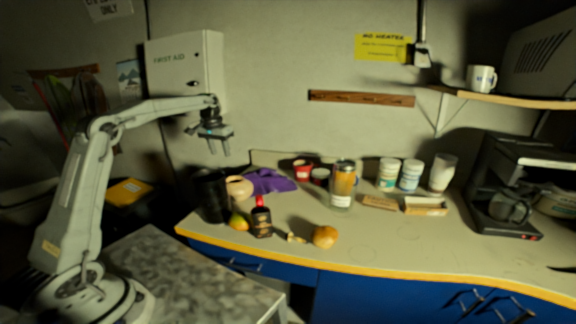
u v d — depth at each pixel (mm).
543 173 563
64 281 292
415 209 753
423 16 670
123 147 1500
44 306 284
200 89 932
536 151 522
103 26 1072
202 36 815
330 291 673
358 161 1025
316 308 768
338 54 858
